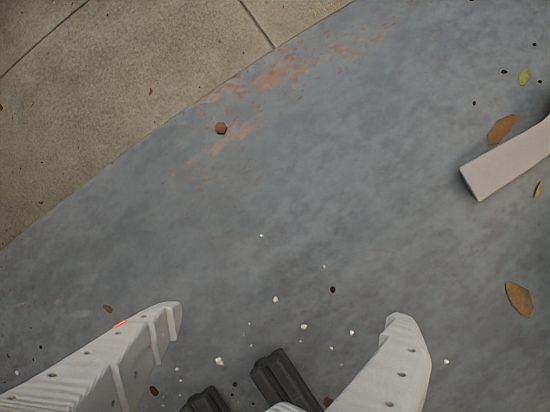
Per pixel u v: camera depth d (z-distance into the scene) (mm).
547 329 201
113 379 76
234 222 227
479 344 208
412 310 213
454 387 210
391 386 68
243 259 227
